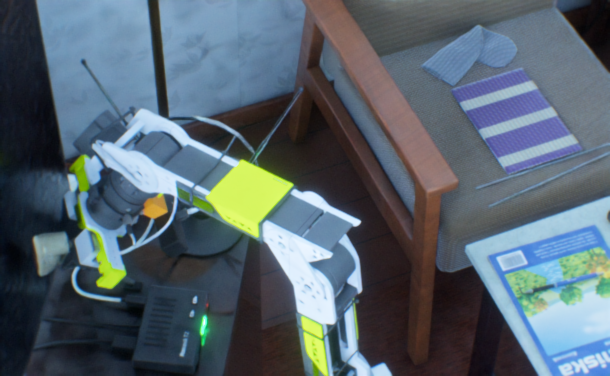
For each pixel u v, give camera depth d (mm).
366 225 3107
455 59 2843
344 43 2663
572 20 3479
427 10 2866
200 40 3040
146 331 2034
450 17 2897
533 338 2325
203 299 2071
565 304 2370
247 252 2161
